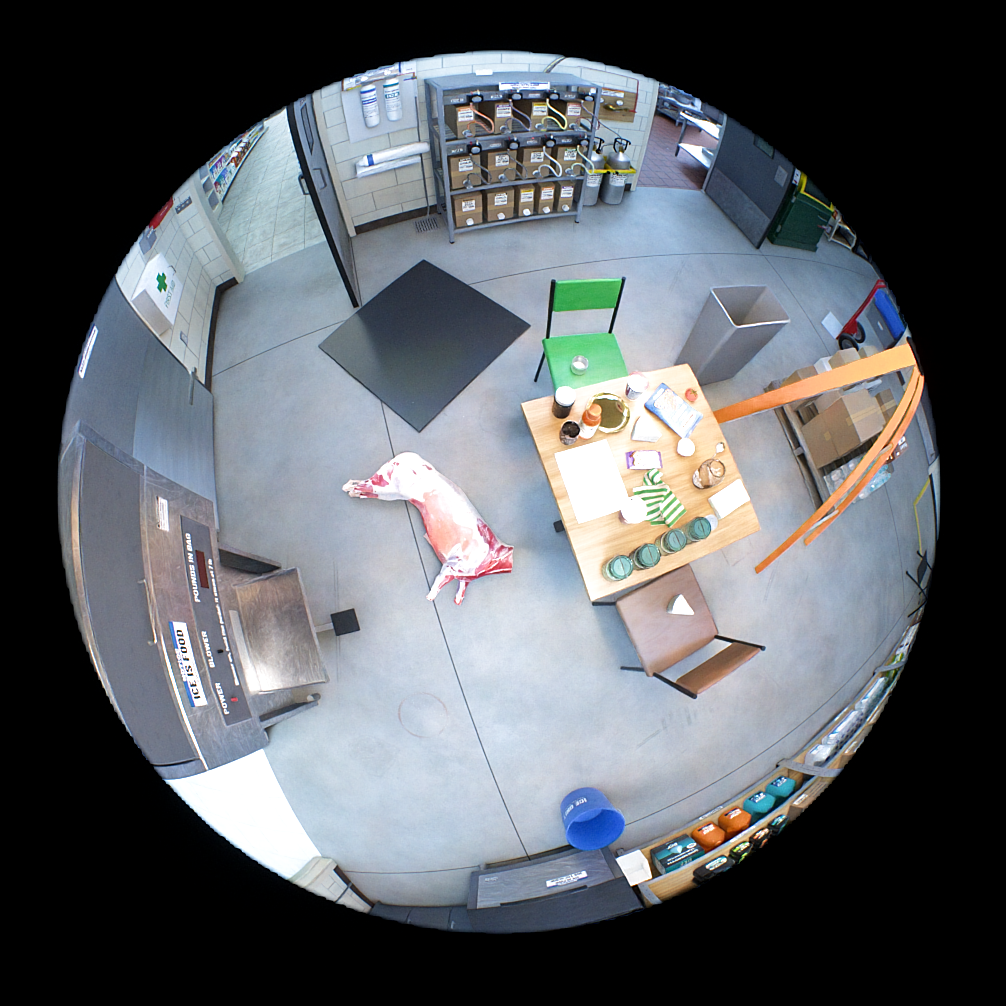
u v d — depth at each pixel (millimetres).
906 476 2454
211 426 2453
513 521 2341
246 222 3145
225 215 3248
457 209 2614
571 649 2159
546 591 2242
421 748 2001
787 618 2177
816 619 2165
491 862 1778
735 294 1995
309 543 2296
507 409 2519
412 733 2024
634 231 2996
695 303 2788
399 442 2460
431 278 2778
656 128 3812
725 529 1580
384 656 2138
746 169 2431
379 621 2189
